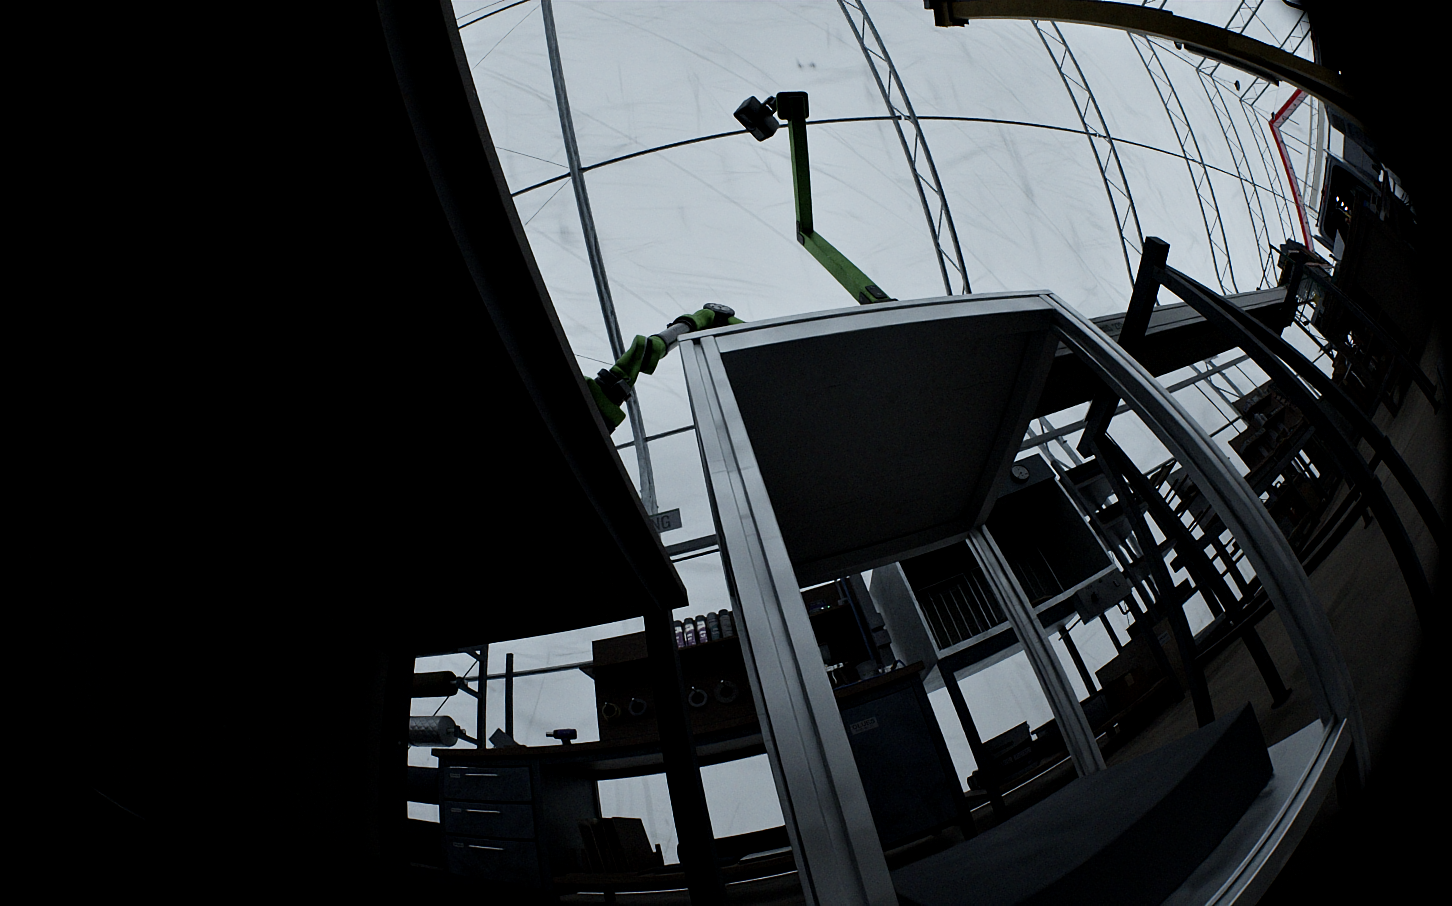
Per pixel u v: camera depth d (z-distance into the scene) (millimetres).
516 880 1337
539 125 4156
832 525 825
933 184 4596
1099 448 895
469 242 338
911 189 4598
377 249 329
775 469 691
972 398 673
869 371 597
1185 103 4283
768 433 638
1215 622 1561
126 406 240
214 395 341
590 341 4701
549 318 437
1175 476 2871
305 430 430
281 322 332
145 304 207
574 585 758
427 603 728
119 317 179
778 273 4710
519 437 525
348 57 190
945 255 4599
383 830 488
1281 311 817
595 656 2898
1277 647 638
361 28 155
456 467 533
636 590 709
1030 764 1438
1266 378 3701
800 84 4268
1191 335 881
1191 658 529
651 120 4267
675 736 627
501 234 362
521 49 3872
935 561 2751
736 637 2630
